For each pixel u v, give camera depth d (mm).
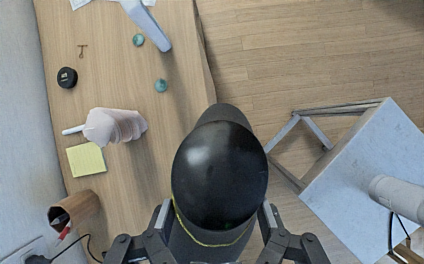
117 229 466
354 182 486
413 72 1161
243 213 139
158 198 446
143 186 447
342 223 501
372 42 1168
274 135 1300
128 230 464
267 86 1272
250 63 1267
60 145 458
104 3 412
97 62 427
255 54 1257
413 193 363
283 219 1352
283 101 1273
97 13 415
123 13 410
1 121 337
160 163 437
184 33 404
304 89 1251
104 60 425
